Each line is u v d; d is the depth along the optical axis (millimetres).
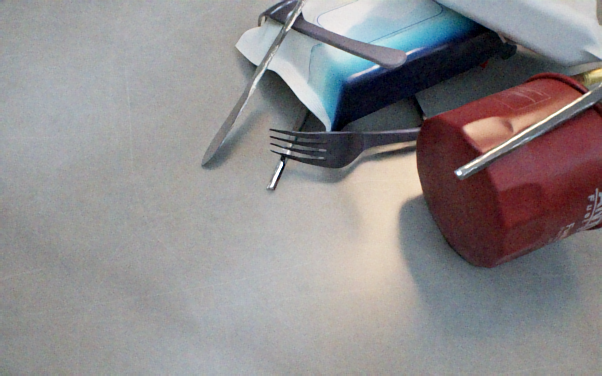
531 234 307
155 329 335
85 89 436
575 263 366
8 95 431
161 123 420
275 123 423
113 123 418
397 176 399
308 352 330
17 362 323
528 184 294
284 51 423
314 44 399
